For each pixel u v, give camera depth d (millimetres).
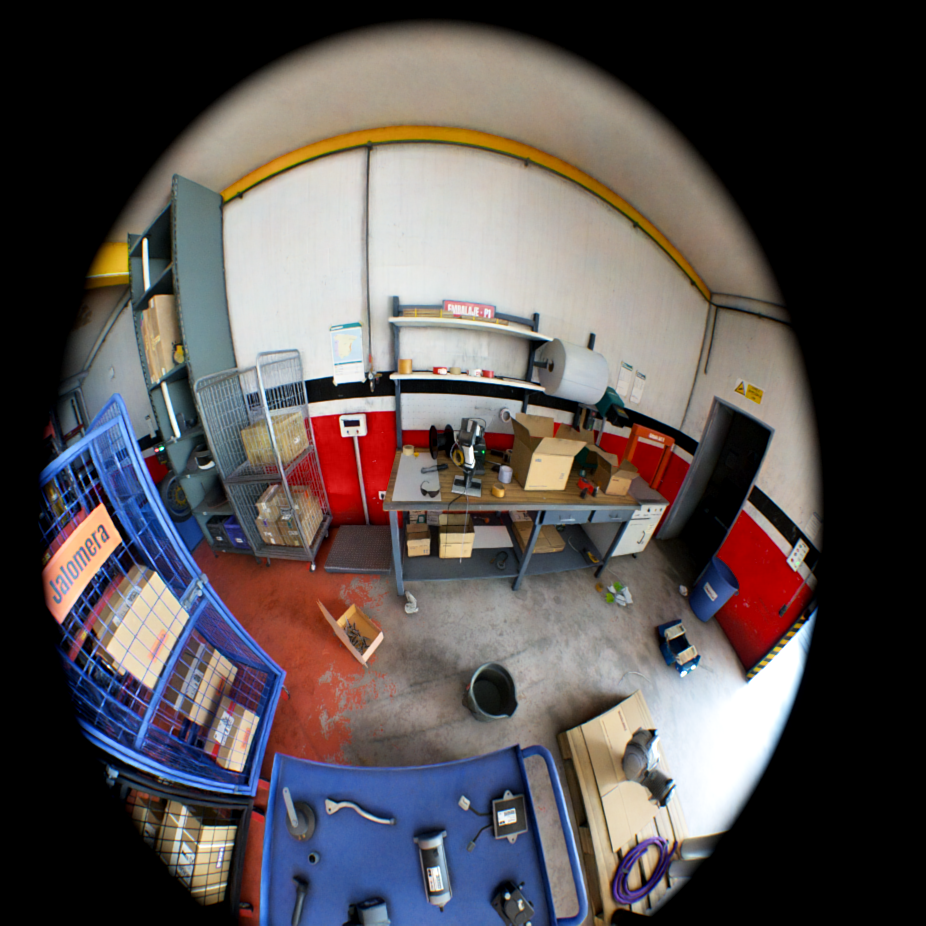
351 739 972
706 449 1467
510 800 337
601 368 1226
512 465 1635
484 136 630
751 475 1213
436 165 794
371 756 917
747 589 744
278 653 1288
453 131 620
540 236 1052
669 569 1853
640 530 1767
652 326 1249
